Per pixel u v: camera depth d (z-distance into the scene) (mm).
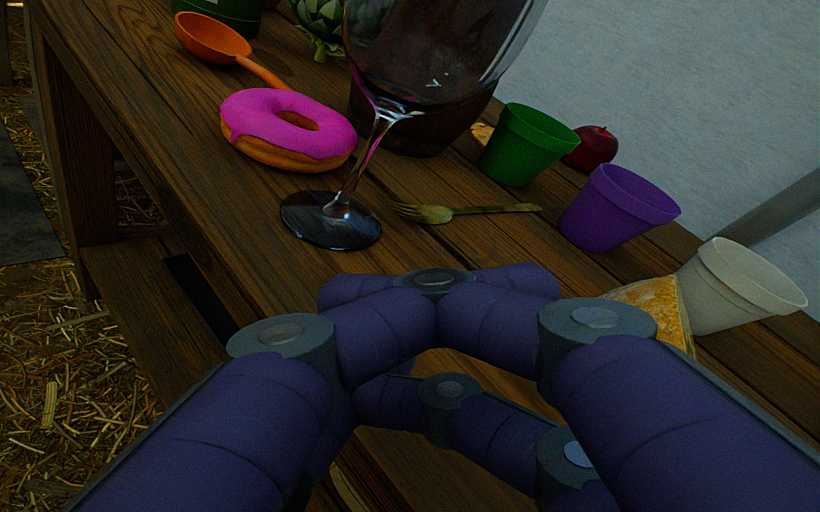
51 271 946
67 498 664
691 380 56
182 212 232
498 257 326
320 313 90
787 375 376
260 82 397
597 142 553
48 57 500
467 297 93
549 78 724
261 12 463
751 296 306
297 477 59
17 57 1502
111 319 920
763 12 516
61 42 320
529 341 79
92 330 885
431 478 171
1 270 900
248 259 222
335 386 80
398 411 120
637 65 626
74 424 746
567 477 86
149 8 427
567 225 403
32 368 785
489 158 436
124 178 1262
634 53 624
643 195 413
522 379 236
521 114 451
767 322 453
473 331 88
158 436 53
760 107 548
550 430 100
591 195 374
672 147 630
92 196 705
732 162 585
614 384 59
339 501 632
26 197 1062
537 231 390
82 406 773
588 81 681
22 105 1032
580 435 60
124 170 1004
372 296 97
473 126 539
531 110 449
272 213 258
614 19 630
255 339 79
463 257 307
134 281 772
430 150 400
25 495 642
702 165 611
